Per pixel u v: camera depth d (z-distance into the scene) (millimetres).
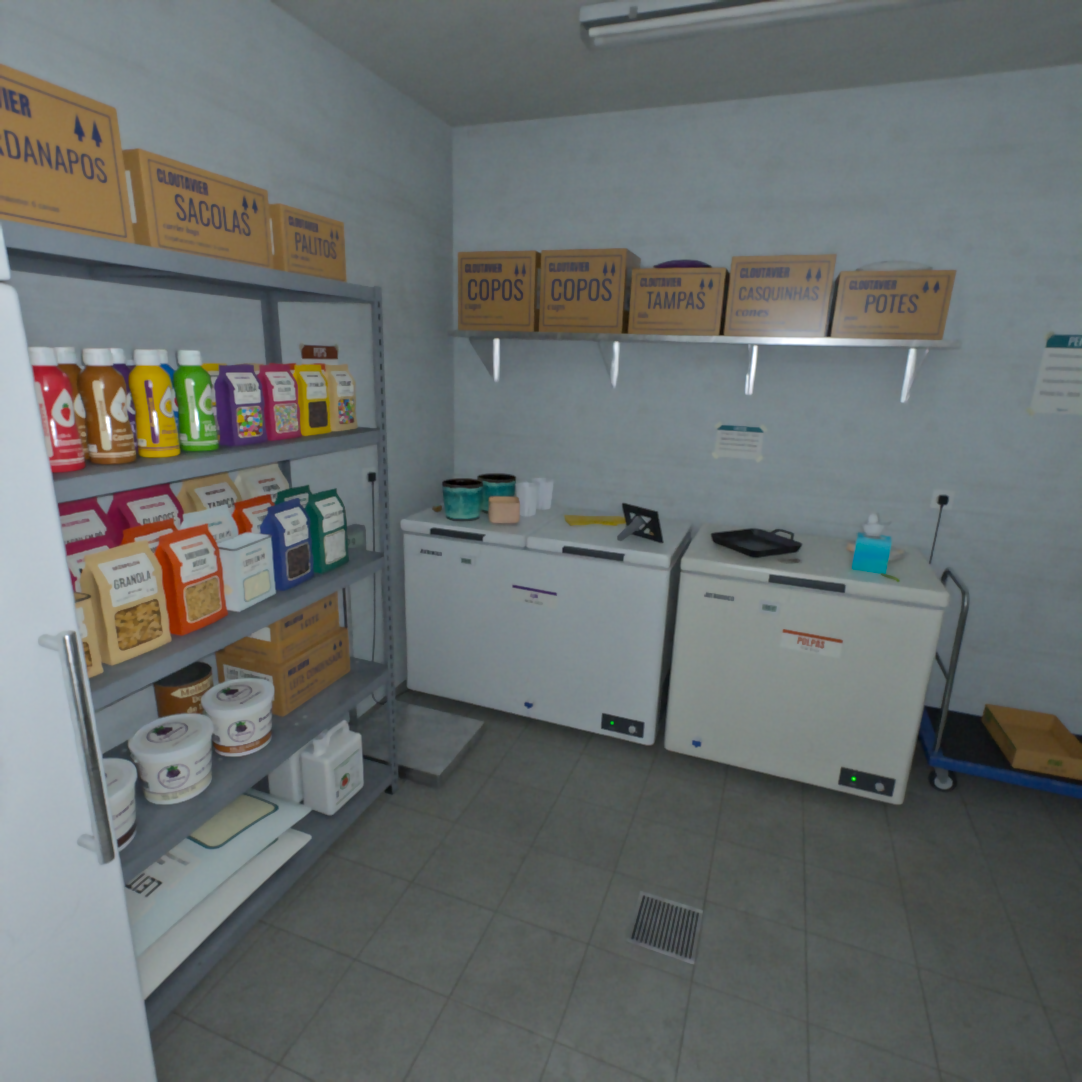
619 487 3293
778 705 2547
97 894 1059
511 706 3003
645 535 2766
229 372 1659
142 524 1722
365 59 2444
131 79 1688
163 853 1540
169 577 1559
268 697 1859
